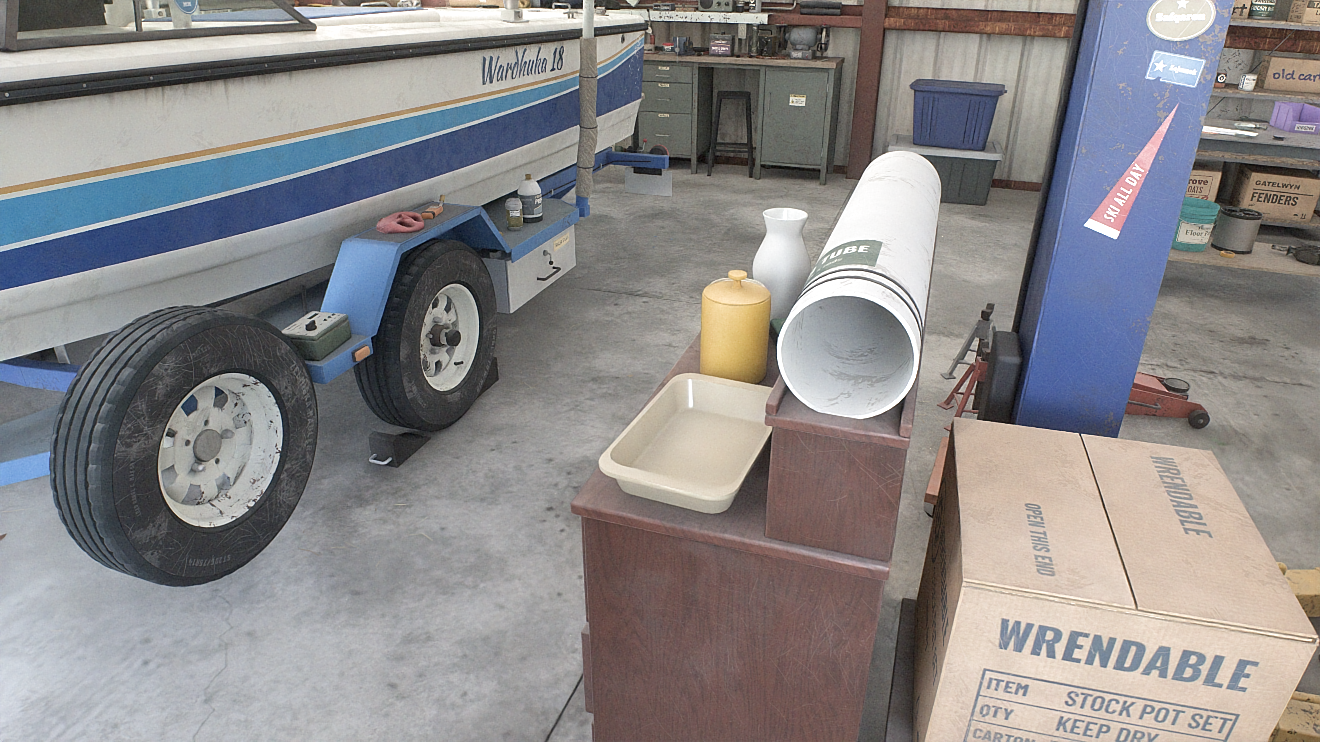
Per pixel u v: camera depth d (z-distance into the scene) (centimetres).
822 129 607.4
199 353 180.0
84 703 179.0
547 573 222.7
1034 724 101.6
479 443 283.2
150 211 187.9
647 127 650.2
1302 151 366.3
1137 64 128.8
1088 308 147.1
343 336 231.2
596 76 360.7
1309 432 292.9
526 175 337.1
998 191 615.9
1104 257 142.6
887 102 630.8
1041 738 102.3
